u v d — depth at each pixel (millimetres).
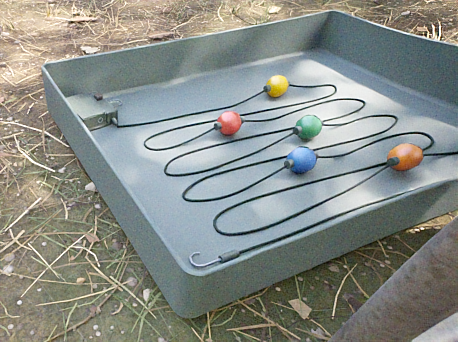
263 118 567
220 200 441
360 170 481
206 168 483
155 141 522
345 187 461
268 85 592
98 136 528
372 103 601
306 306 351
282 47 701
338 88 634
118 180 366
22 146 523
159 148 506
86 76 571
